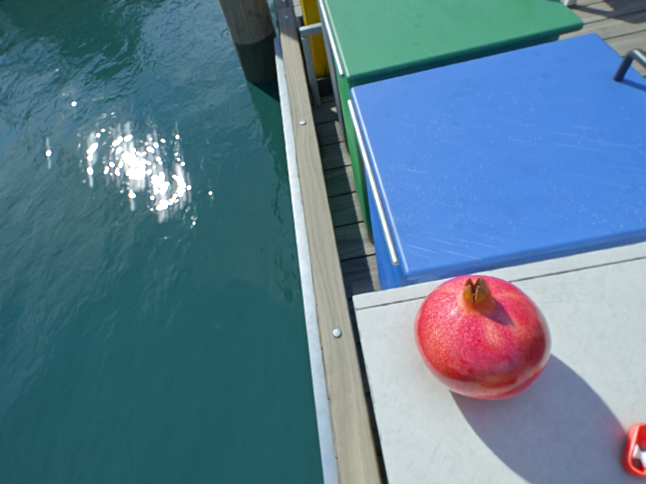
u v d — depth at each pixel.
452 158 0.578
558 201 0.505
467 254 0.485
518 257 0.477
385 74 0.744
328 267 1.150
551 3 0.757
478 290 0.234
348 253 1.319
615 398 0.272
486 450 0.268
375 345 0.322
